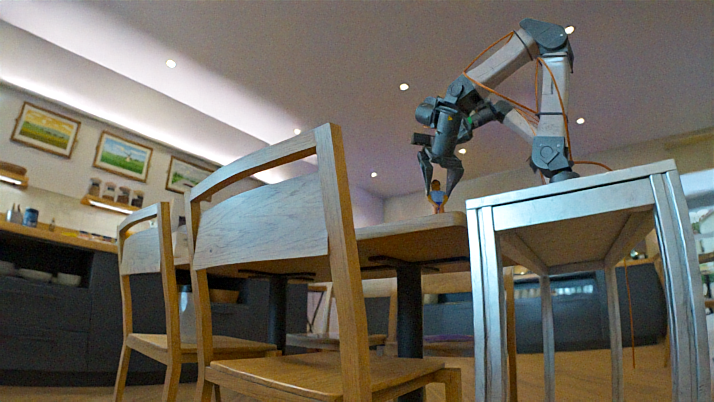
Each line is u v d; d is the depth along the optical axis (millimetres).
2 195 1741
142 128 2769
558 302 3393
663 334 3052
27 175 1910
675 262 311
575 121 3394
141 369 1853
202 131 3319
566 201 415
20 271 1449
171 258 792
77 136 2265
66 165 2172
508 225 459
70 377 1516
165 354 769
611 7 1868
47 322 1455
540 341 3403
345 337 437
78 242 1678
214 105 3250
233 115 3450
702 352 267
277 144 522
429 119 816
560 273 1216
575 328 3205
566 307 3324
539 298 3634
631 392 1454
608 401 1404
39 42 2004
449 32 2337
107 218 2404
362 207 5531
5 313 1275
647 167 353
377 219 5847
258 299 2762
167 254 785
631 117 3179
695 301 286
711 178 4678
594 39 2199
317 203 483
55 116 2111
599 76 2614
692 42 1966
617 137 3642
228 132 3598
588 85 2762
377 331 4725
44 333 1427
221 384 610
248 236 548
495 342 428
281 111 3414
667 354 1789
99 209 2358
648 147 3612
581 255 1007
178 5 2007
